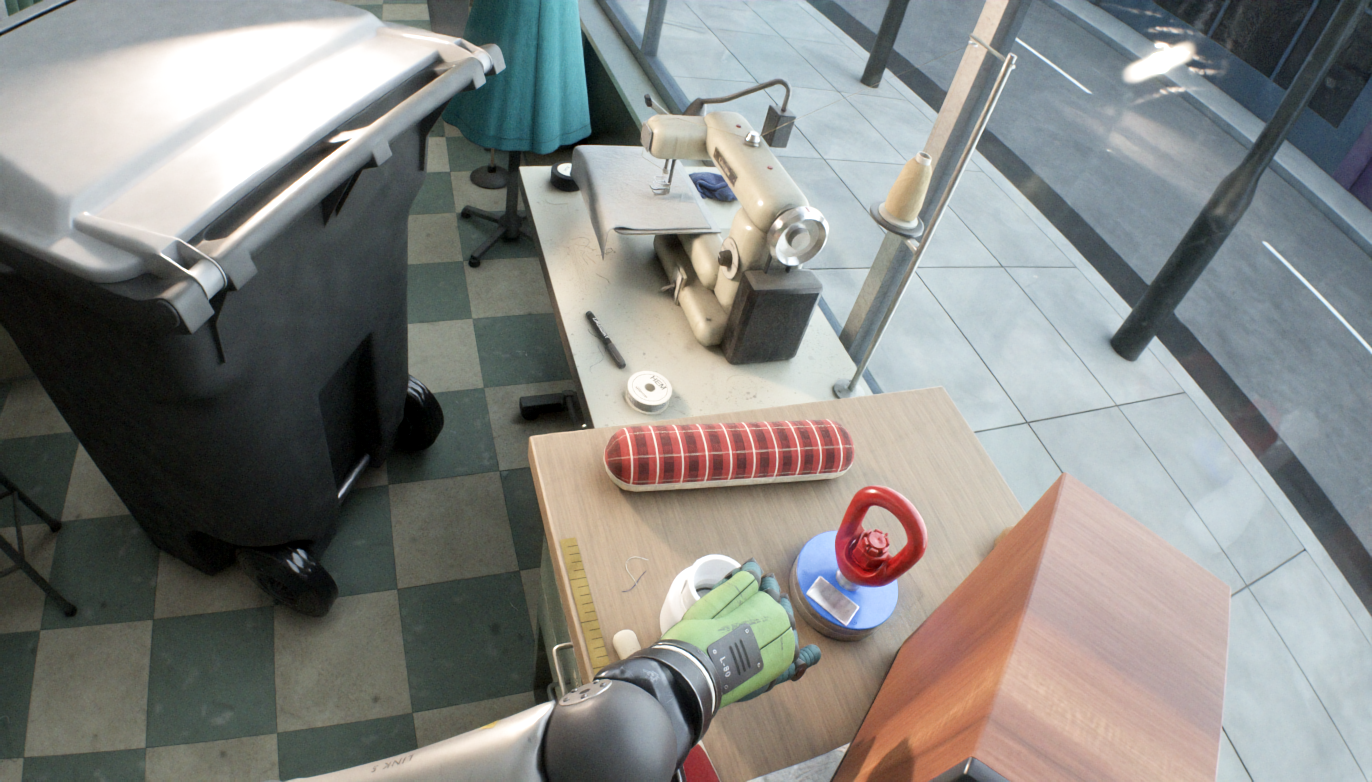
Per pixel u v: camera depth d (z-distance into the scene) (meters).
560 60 1.966
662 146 1.211
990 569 0.578
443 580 1.651
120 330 0.813
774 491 0.880
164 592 1.443
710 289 1.262
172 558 1.503
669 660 0.396
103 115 0.783
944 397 1.072
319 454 1.307
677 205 1.317
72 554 1.428
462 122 2.074
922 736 0.464
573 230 1.400
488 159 2.939
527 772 0.333
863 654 0.749
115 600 1.392
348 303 1.226
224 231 0.806
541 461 0.837
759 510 0.855
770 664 0.462
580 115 2.142
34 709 1.173
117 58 0.865
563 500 0.807
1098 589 0.454
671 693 0.388
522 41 1.874
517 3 1.814
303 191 0.823
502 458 1.929
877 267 1.304
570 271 1.311
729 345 1.202
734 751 0.651
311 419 1.231
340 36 1.096
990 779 0.348
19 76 0.772
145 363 0.852
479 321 2.266
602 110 2.764
